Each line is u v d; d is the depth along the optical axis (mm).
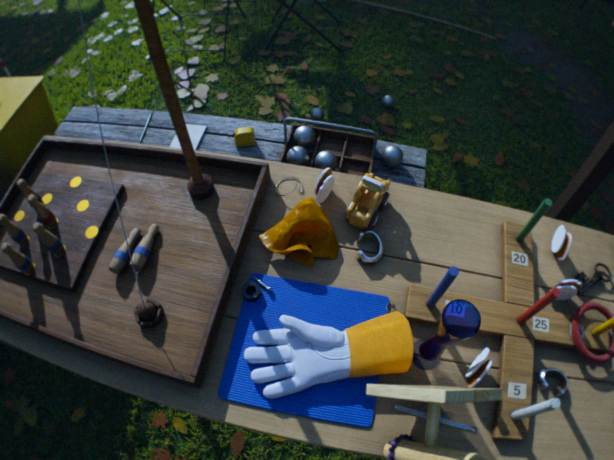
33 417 1333
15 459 1262
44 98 1475
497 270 828
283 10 2629
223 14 2537
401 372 702
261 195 894
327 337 713
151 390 712
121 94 2210
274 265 836
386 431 679
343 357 704
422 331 767
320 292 803
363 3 2641
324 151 1290
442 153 1977
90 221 849
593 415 666
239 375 725
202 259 823
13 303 770
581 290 786
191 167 821
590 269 826
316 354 711
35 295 781
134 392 709
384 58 2331
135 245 839
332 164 1281
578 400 684
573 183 1271
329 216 892
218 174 927
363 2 2636
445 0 2821
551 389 700
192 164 813
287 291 804
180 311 769
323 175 868
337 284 816
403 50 2390
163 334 747
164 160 951
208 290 790
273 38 2287
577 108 2224
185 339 743
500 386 693
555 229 878
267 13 2638
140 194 904
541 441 652
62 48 2551
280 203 908
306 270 830
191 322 759
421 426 681
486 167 1942
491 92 2235
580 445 640
